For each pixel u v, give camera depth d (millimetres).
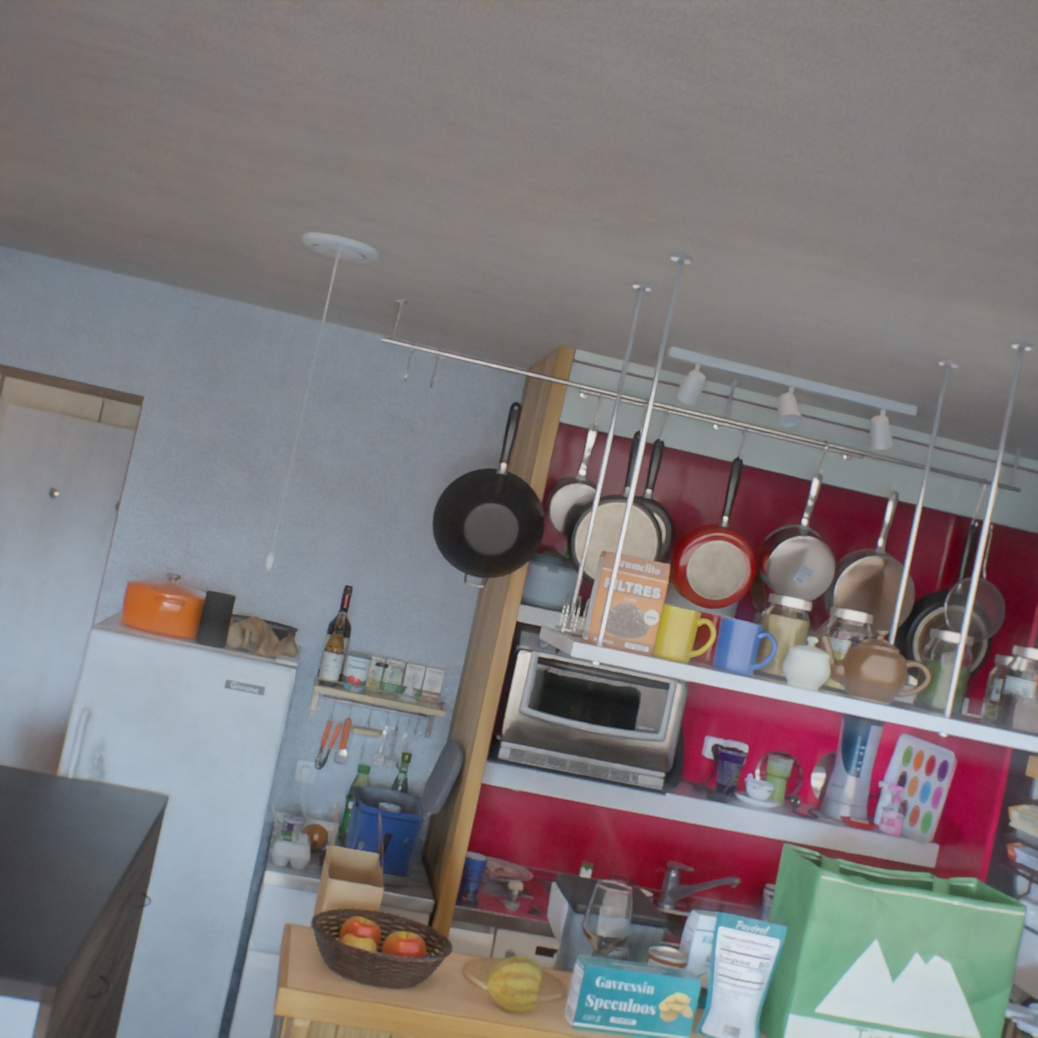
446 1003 2268
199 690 3590
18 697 5316
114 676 3558
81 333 4153
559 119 1839
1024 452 3842
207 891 3593
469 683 4065
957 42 1340
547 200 2266
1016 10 1246
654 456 3744
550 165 2062
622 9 1437
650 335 3295
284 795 4243
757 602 4212
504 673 3713
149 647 3571
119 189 2917
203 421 4206
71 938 2316
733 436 3842
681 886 4234
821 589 3722
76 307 4151
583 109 1778
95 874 2710
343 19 1639
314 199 2622
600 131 1852
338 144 2198
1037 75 1374
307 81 1907
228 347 4217
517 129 1922
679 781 4152
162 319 4188
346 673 4124
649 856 4413
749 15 1384
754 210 2066
